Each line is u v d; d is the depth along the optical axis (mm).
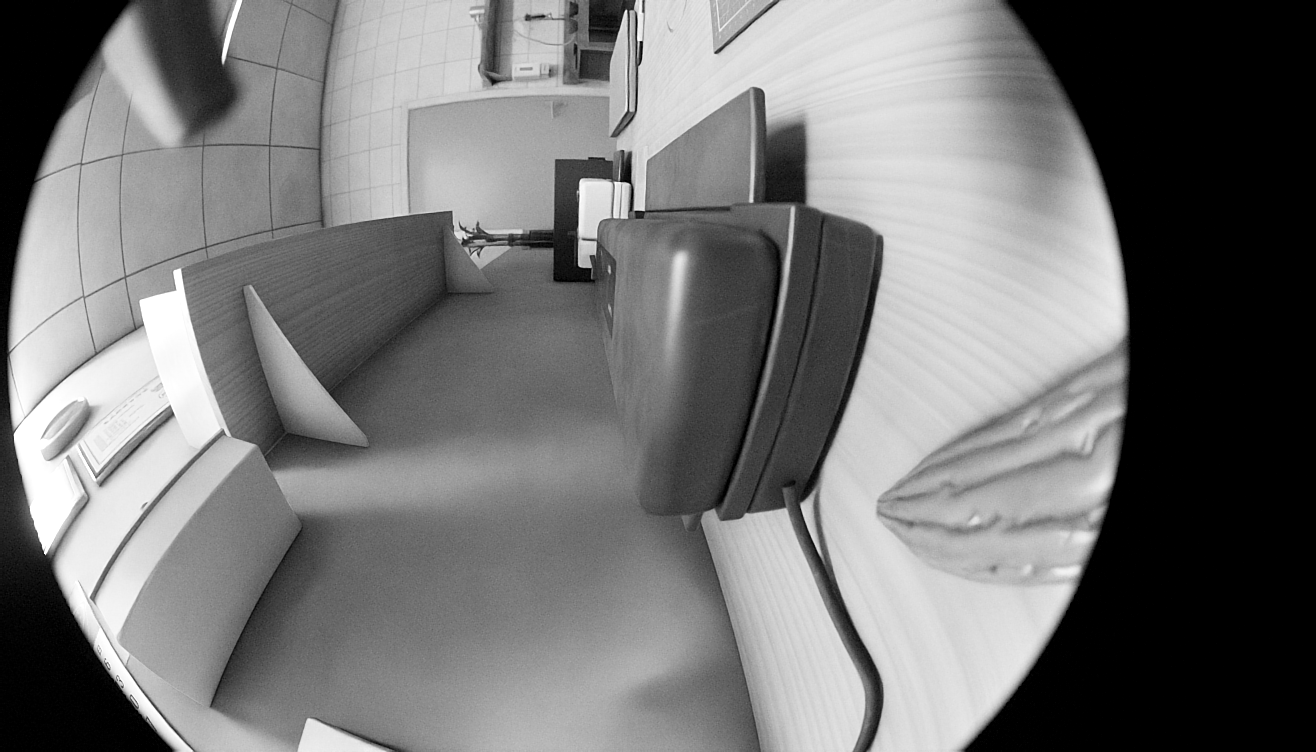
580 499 281
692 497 116
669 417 106
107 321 502
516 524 253
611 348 224
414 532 235
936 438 60
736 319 92
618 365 188
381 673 125
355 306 484
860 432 96
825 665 73
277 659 103
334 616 152
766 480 115
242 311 254
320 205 2177
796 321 91
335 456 303
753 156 115
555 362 528
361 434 316
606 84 1887
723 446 108
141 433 221
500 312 752
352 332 480
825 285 87
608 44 1319
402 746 82
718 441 107
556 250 1000
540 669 145
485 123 2009
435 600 183
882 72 58
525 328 661
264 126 1343
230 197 1250
